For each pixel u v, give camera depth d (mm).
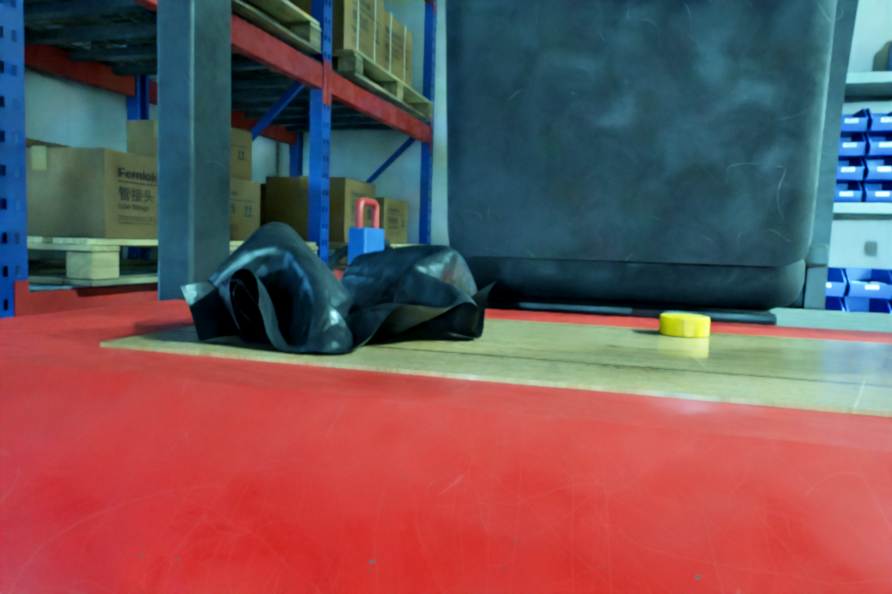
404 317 464
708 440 273
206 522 252
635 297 894
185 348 428
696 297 868
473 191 860
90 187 1732
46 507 267
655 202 799
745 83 747
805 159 749
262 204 3486
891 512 231
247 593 226
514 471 265
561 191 828
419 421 300
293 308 474
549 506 246
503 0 803
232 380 351
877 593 202
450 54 843
